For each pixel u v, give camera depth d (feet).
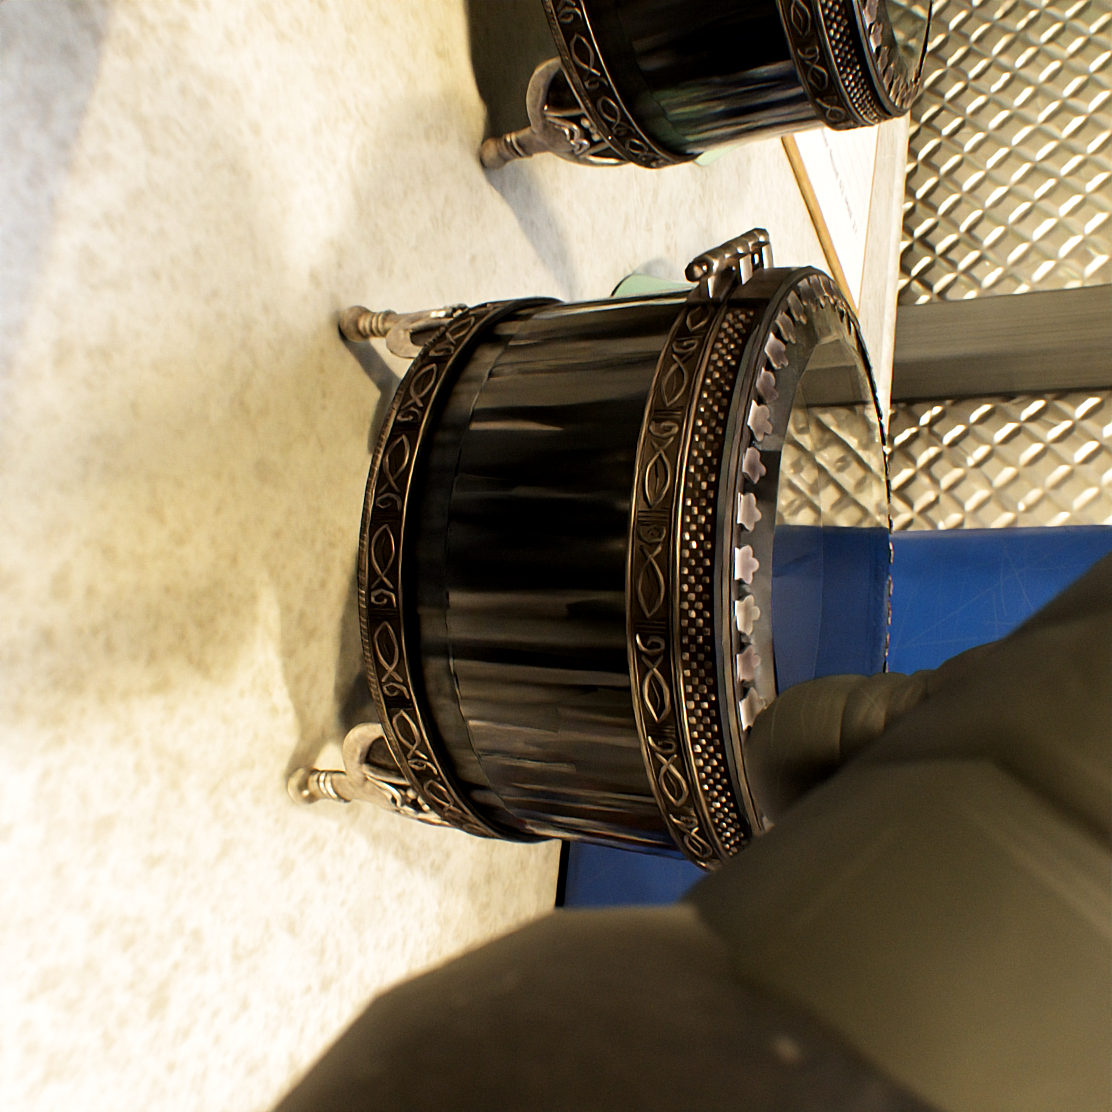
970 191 2.274
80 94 0.453
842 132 1.620
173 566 0.500
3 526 0.424
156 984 0.494
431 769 0.495
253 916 0.550
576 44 0.630
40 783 0.440
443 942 0.705
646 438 0.415
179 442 0.503
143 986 0.488
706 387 0.414
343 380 0.608
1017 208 2.206
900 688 0.249
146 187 0.484
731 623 0.391
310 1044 0.590
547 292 0.822
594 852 0.828
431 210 0.683
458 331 0.517
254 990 0.551
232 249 0.531
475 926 0.740
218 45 0.521
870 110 0.644
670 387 0.422
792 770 0.255
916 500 2.139
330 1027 0.605
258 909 0.553
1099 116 2.178
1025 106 2.269
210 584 0.521
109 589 0.469
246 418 0.541
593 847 0.830
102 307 0.464
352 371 0.615
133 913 0.482
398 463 0.474
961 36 2.388
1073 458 2.018
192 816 0.513
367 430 0.628
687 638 0.397
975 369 2.044
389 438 0.484
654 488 0.407
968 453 2.121
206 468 0.518
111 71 0.467
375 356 0.634
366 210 0.624
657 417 0.418
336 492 0.604
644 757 0.423
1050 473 2.031
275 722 0.562
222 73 0.524
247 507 0.542
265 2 0.549
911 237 2.314
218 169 0.522
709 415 0.407
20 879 0.432
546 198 0.818
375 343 0.633
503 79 0.760
